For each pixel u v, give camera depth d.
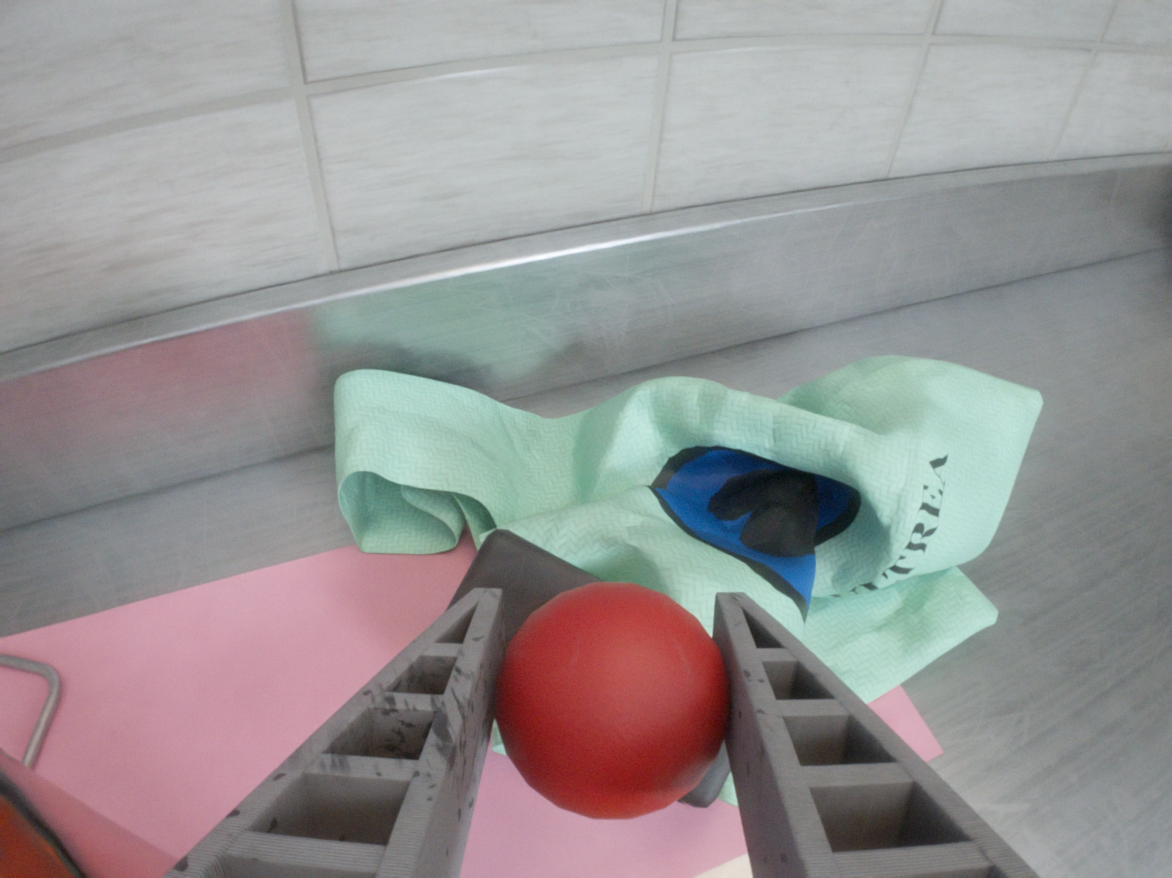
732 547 0.268
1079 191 0.462
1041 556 0.353
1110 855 0.255
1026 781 0.277
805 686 0.091
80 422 0.303
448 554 0.337
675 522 0.271
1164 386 0.448
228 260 0.304
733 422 0.309
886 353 0.447
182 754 0.268
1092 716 0.296
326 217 0.311
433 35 0.271
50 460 0.310
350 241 0.322
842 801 0.069
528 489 0.356
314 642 0.304
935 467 0.284
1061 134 0.449
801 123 0.367
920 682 0.307
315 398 0.348
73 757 0.261
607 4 0.286
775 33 0.323
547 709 0.089
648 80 0.319
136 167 0.260
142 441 0.325
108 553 0.325
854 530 0.307
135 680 0.285
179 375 0.309
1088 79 0.418
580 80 0.307
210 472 0.355
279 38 0.249
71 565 0.318
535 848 0.257
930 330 0.466
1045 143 0.447
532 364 0.388
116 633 0.298
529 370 0.390
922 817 0.067
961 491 0.296
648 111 0.331
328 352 0.333
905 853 0.059
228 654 0.297
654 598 0.097
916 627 0.309
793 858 0.061
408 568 0.331
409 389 0.338
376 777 0.070
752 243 0.385
